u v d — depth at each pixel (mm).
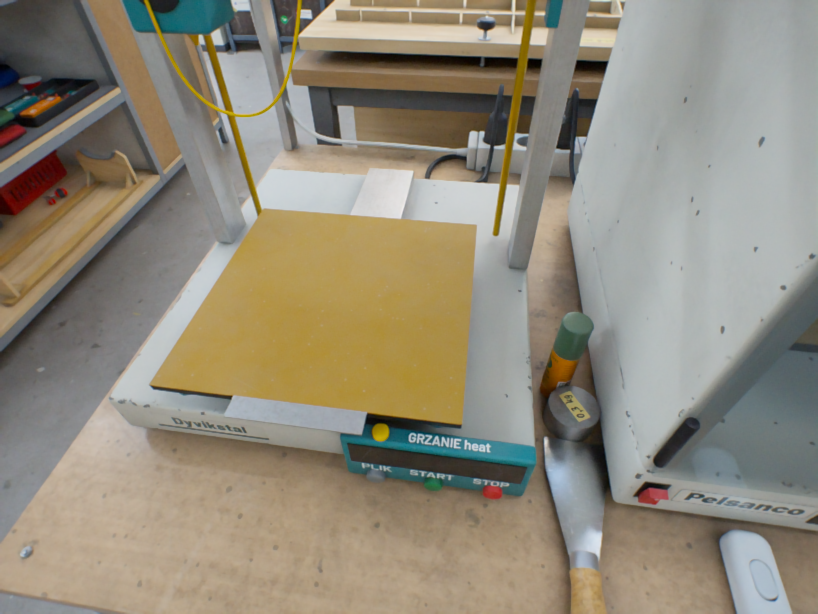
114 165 1779
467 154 714
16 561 340
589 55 714
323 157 764
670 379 277
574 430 386
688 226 274
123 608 318
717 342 231
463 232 465
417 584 327
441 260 435
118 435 411
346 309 391
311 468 387
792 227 186
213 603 320
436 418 317
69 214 1706
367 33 762
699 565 333
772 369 363
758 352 213
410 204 566
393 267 429
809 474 303
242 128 2513
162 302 1574
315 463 391
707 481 306
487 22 707
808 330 294
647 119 357
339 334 372
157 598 322
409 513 361
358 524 356
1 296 1402
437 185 596
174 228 1873
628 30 428
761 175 209
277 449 400
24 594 326
